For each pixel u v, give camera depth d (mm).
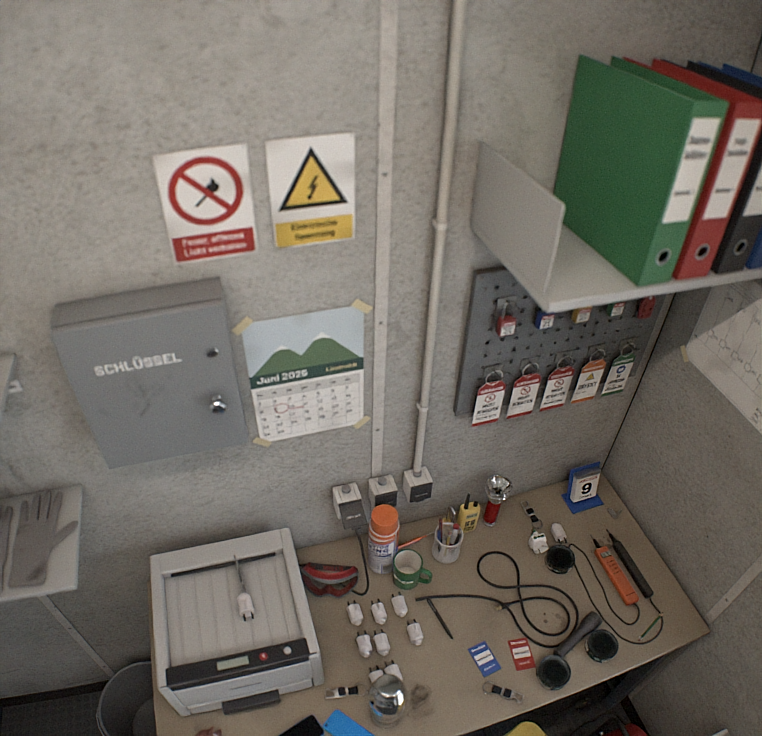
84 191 854
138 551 1469
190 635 1262
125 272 965
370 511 1647
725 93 835
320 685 1355
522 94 964
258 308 1097
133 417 1058
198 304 957
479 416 1449
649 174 845
